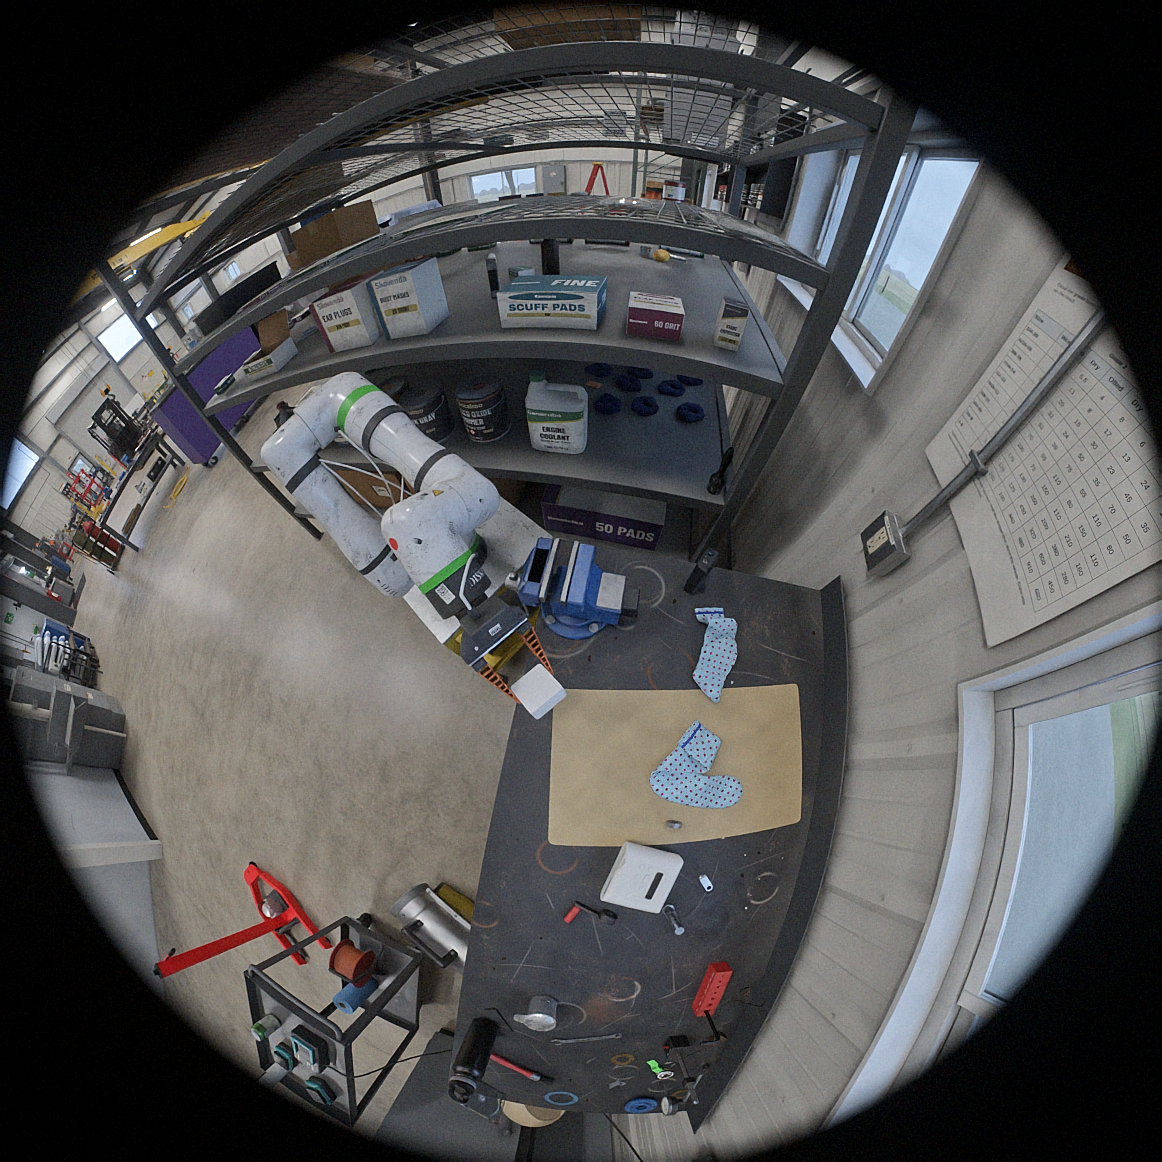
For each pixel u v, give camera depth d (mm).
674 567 864
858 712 610
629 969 457
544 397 906
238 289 507
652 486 1044
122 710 1145
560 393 916
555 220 366
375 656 1619
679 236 363
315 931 852
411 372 1385
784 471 1237
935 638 417
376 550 687
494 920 515
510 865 579
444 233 381
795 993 299
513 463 1084
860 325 753
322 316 584
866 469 688
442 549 472
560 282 600
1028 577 202
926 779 342
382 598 1753
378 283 525
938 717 365
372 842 1214
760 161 443
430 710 1520
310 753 1375
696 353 618
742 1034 284
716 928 496
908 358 444
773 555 1289
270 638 1632
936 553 437
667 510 1579
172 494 2303
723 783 644
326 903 997
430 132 2258
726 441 1151
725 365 603
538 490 1623
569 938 500
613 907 537
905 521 538
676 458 1098
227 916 701
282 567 1842
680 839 602
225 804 1127
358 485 1444
